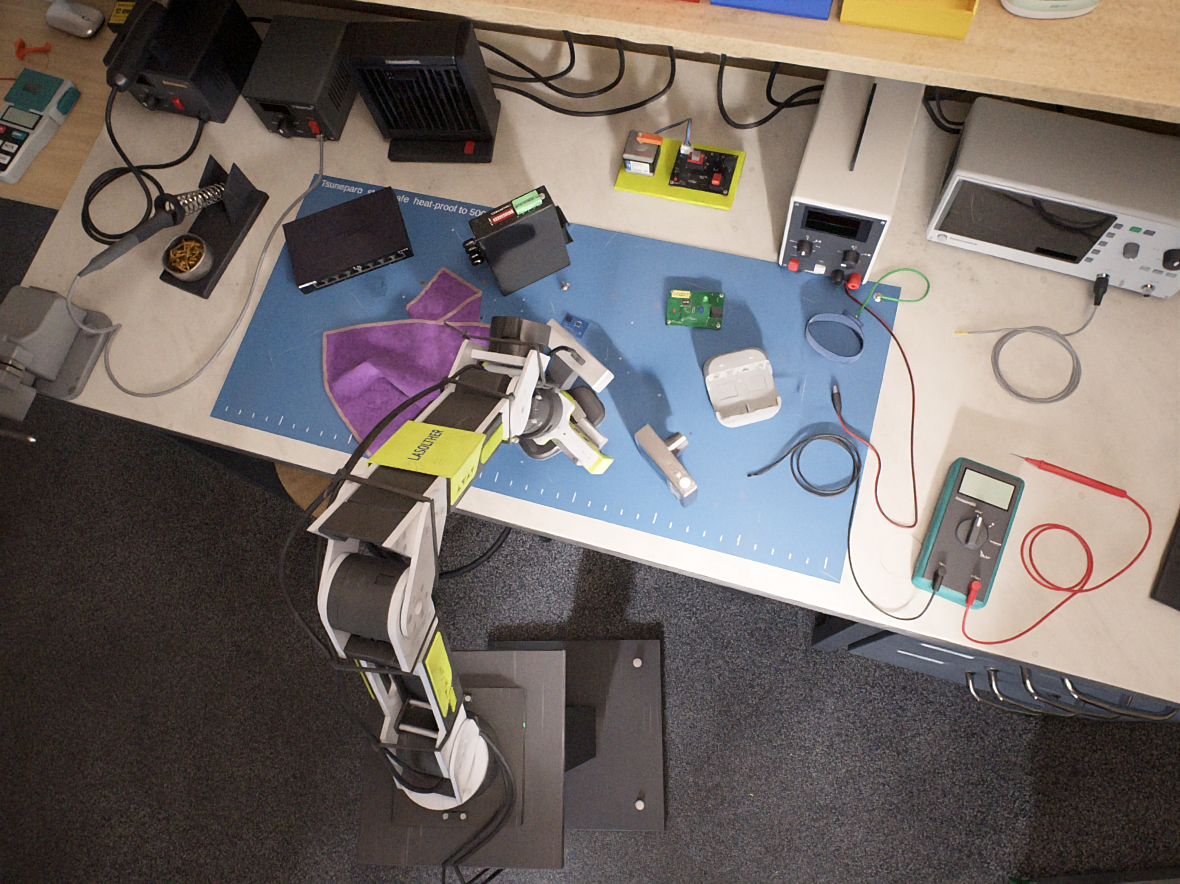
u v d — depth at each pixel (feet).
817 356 3.377
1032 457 3.160
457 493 2.131
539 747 3.029
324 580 1.968
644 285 3.566
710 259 3.566
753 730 5.733
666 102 3.843
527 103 3.934
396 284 3.713
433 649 2.162
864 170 3.030
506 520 3.334
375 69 3.435
